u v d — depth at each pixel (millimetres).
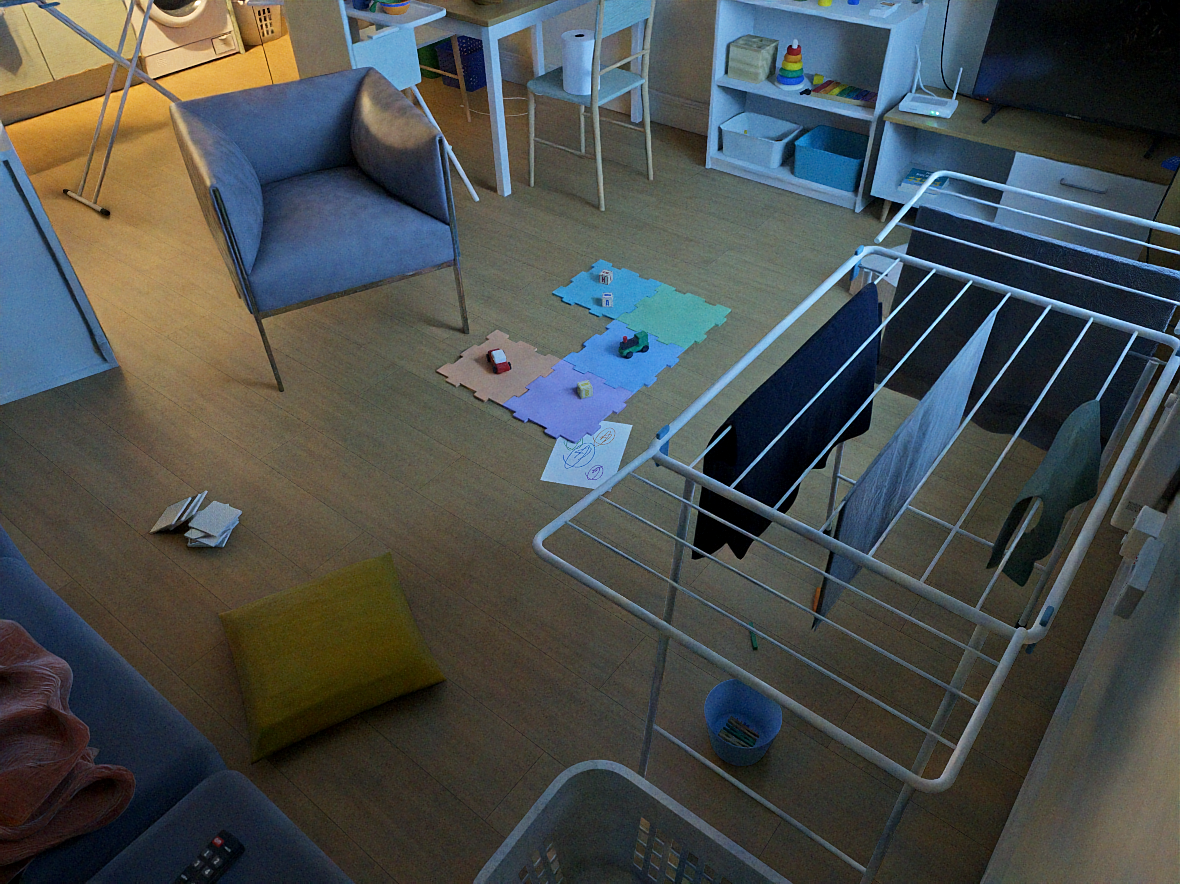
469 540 2366
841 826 1770
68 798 1322
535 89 3617
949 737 1908
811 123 3922
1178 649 979
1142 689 1081
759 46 3695
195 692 2038
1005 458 2556
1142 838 720
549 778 1858
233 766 1899
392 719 1971
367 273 2766
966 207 3416
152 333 3143
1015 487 2467
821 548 2315
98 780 1382
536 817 1525
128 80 3774
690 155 4157
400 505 2471
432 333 3104
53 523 2454
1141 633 1350
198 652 2120
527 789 1842
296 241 2673
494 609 2192
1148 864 664
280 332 3131
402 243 2770
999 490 2460
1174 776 717
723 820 1784
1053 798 1403
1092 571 2239
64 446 2696
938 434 1564
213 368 2978
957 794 1815
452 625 2159
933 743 1235
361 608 2051
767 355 2959
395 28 3274
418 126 2686
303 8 3208
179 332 3144
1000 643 2084
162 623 2187
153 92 4916
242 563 2326
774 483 1530
